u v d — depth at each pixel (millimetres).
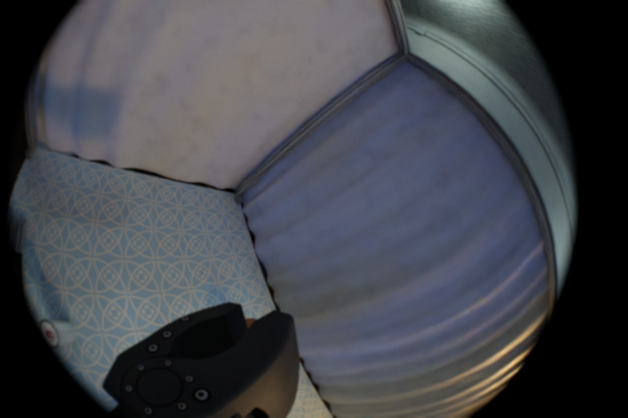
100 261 219
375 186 457
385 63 434
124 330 172
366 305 399
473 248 253
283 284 603
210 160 592
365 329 385
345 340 401
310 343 467
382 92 480
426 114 388
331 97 546
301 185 617
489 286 187
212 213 635
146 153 425
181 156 501
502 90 462
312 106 565
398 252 389
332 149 570
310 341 473
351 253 472
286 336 75
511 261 155
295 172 643
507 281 146
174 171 538
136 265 305
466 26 406
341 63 427
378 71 456
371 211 465
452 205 322
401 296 351
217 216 647
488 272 206
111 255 256
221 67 327
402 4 841
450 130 329
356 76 488
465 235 281
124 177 388
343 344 396
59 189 159
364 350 353
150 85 270
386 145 465
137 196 406
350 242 480
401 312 343
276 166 706
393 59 416
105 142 297
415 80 400
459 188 311
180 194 558
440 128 351
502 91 467
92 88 158
